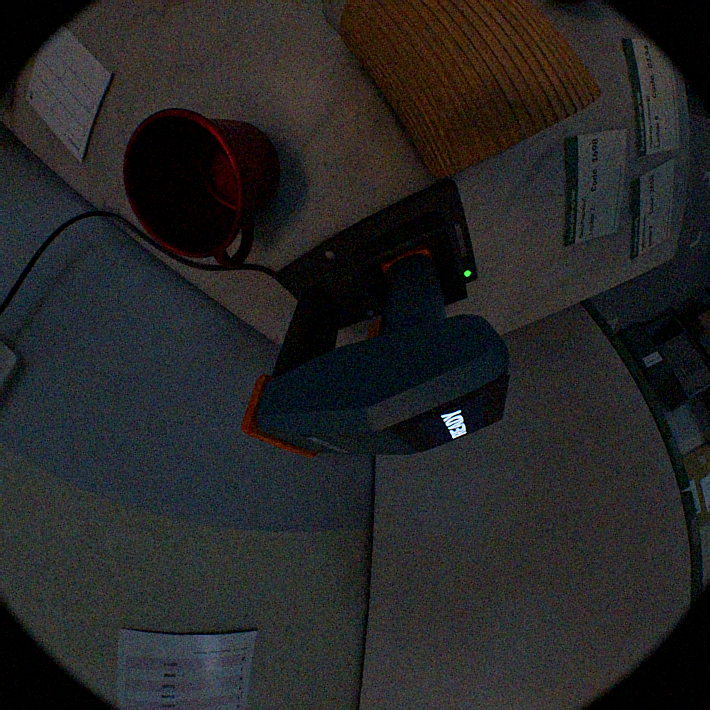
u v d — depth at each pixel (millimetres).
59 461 80
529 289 197
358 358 95
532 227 146
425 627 163
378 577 250
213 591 125
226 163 126
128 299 172
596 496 141
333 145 122
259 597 152
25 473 51
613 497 124
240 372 265
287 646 130
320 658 139
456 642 128
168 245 110
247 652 99
